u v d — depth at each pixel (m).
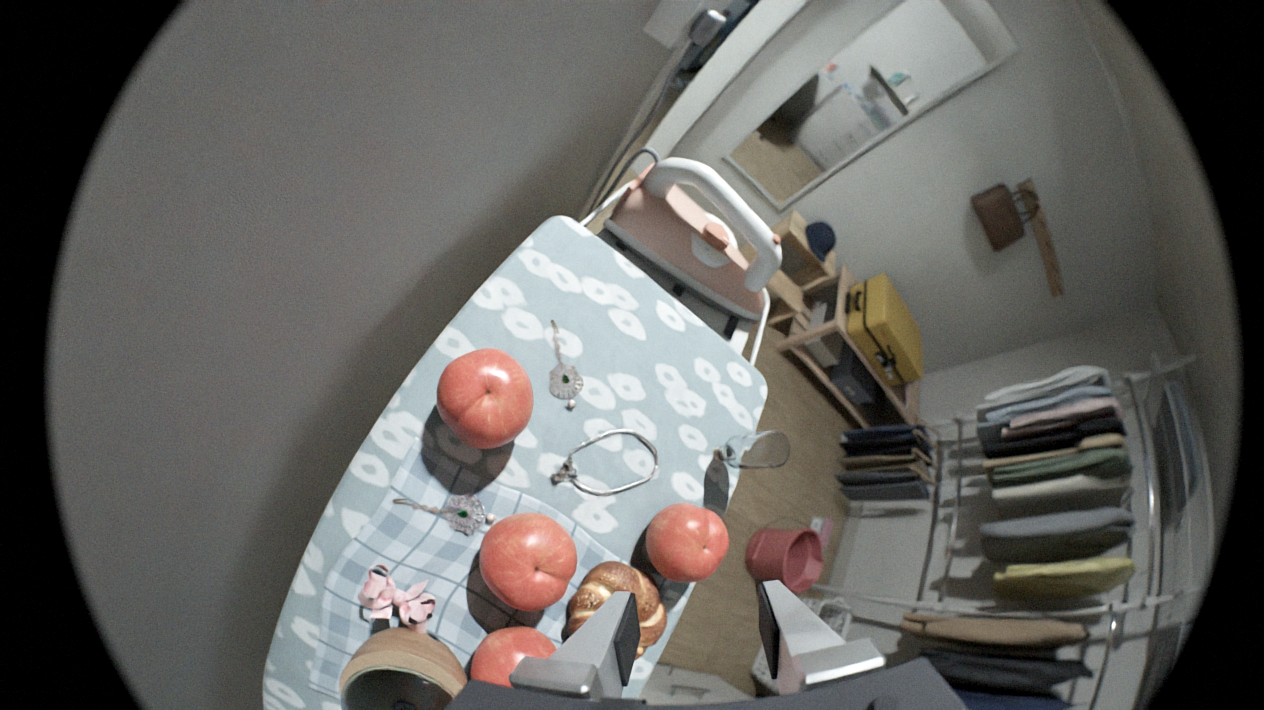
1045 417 0.758
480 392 0.241
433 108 0.141
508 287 0.341
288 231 0.102
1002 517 0.906
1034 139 0.576
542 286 0.360
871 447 1.681
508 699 0.055
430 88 0.125
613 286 0.402
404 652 0.163
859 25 0.697
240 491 0.134
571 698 0.057
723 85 1.096
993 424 1.011
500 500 0.294
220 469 0.107
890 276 1.588
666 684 0.893
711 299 0.487
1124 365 0.603
